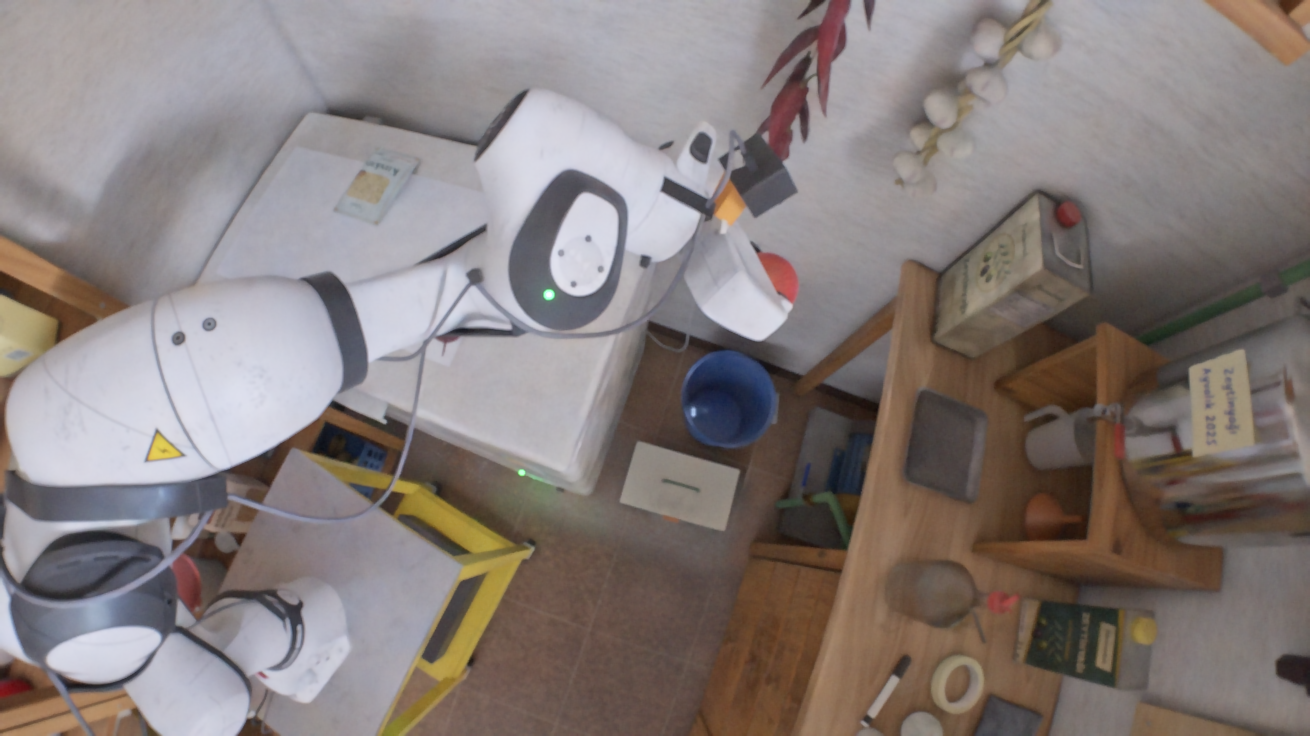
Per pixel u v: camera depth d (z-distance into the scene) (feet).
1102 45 1.344
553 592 4.922
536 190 1.069
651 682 4.714
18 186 1.463
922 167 2.062
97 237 1.984
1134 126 1.545
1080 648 1.920
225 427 0.710
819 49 1.684
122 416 0.587
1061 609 2.136
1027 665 2.251
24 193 1.502
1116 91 1.466
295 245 2.824
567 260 1.073
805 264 3.594
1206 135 1.377
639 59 2.367
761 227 3.382
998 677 2.330
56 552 0.547
